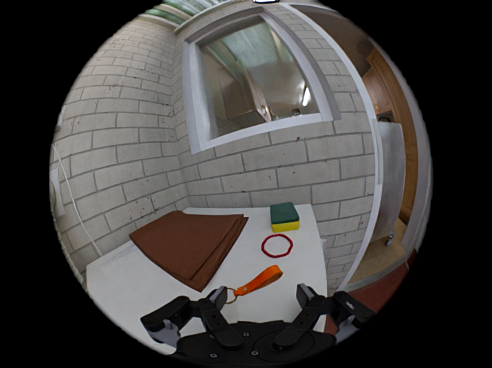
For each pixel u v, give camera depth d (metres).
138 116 0.350
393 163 0.324
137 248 0.224
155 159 0.445
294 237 0.212
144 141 0.392
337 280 0.353
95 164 0.188
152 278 0.131
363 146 0.244
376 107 0.775
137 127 0.353
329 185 0.327
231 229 0.271
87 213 0.135
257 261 0.175
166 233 0.281
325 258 0.372
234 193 0.476
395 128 0.248
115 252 0.176
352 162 0.276
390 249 0.295
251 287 0.117
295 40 0.241
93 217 0.157
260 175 0.417
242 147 0.420
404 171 0.256
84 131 0.118
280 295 0.098
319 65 0.226
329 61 0.199
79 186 0.117
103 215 0.200
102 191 0.212
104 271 0.081
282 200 0.405
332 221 0.341
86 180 0.149
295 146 0.348
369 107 0.189
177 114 0.511
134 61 0.217
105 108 0.187
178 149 0.554
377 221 0.440
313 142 0.322
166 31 0.270
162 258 0.171
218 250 0.201
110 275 0.083
